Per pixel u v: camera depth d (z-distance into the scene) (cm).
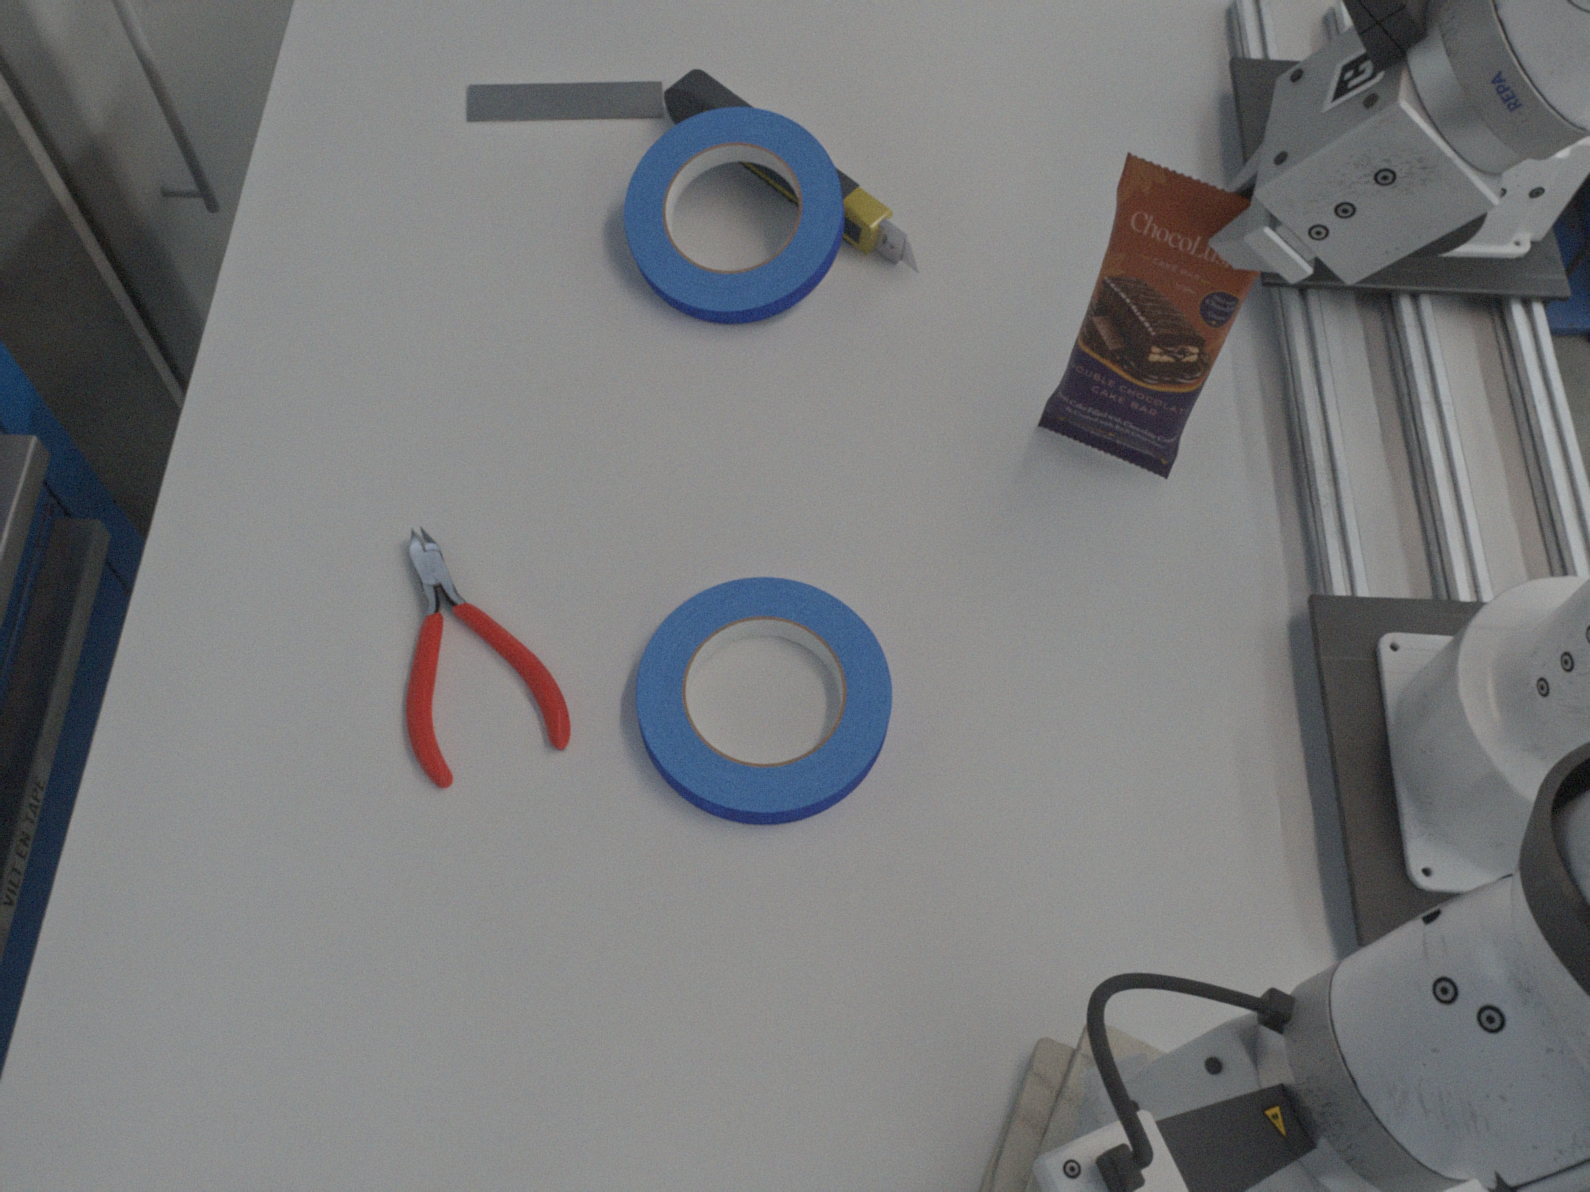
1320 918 68.4
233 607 73.4
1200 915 68.3
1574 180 80.4
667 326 82.6
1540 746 61.3
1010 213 87.6
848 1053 64.7
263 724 70.7
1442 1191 47.3
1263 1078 49.2
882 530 77.1
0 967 96.1
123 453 148.9
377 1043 64.1
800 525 77.0
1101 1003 43.5
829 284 84.5
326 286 82.9
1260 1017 49.4
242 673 71.8
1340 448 78.3
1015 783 70.9
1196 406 81.6
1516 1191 43.0
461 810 69.1
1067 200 88.2
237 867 67.4
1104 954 67.2
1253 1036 50.6
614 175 87.6
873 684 71.0
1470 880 66.3
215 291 82.4
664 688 70.4
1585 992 35.6
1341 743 69.7
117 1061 63.3
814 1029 65.1
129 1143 61.8
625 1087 63.7
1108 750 71.9
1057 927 67.7
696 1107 63.4
